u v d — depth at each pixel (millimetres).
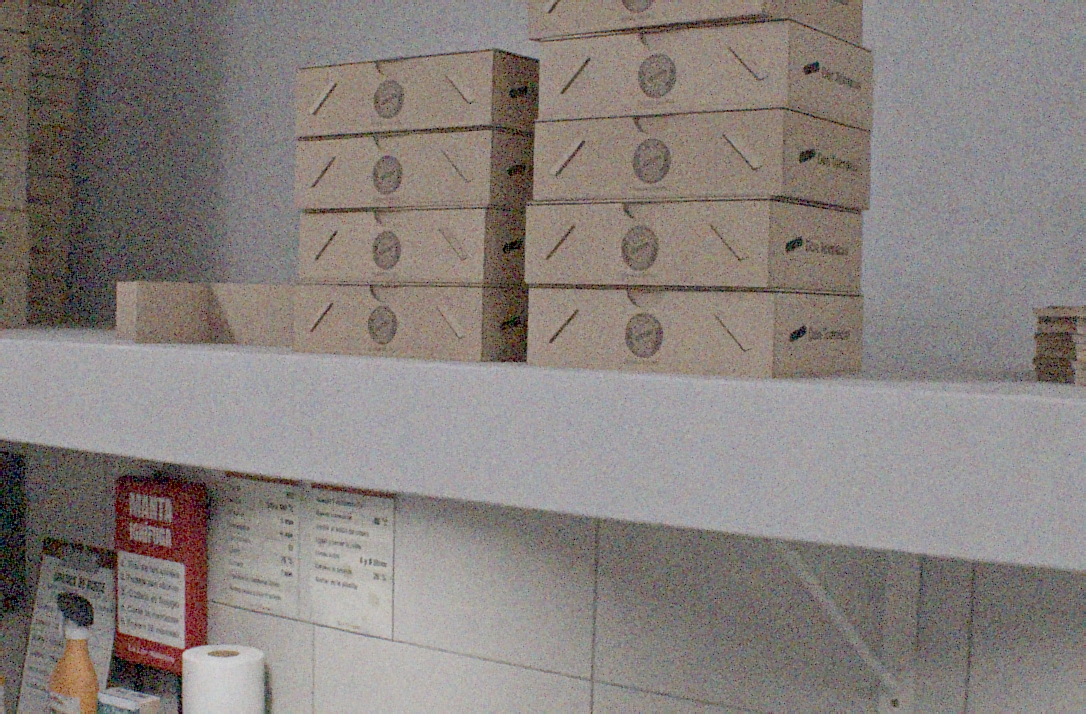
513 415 1057
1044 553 832
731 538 1627
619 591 1714
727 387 956
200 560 2097
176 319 1416
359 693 1958
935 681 1486
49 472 2358
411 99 1174
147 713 2041
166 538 2115
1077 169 1386
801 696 1577
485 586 1830
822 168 1016
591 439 1018
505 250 1158
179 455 1270
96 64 2262
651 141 1028
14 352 1415
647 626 1692
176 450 1272
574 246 1068
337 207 1224
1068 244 1393
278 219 2023
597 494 1016
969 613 1466
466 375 1082
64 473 2334
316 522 1995
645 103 1037
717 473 960
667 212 1020
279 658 2047
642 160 1032
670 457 981
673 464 980
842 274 1059
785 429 931
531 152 1182
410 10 1880
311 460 1176
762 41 983
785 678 1588
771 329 981
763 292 985
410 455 1114
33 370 1396
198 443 1255
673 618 1672
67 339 1447
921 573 1496
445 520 1867
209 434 1247
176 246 2149
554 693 1770
